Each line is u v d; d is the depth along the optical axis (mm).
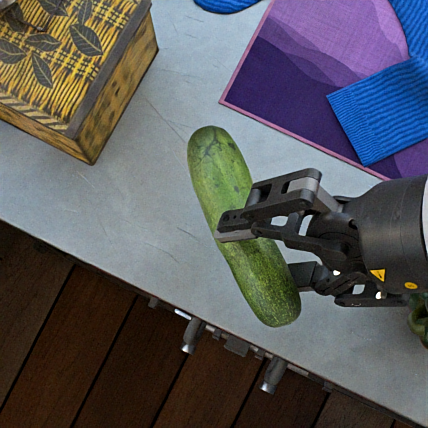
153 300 1129
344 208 553
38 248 1569
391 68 779
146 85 797
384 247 526
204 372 1712
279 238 588
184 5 811
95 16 691
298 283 644
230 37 804
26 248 1761
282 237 583
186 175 781
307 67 796
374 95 787
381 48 799
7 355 1722
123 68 723
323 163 781
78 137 697
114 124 784
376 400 743
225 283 763
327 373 747
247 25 806
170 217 774
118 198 778
